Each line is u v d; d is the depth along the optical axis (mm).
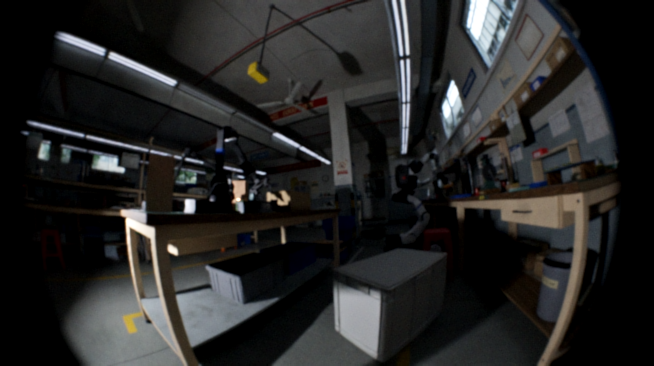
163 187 665
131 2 581
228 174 1185
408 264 842
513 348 278
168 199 674
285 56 2730
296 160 8648
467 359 379
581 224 149
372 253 2633
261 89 3621
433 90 3147
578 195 172
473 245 1680
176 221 463
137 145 1939
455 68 2039
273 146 4404
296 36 2300
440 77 2848
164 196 663
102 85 1767
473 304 773
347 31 2227
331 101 3879
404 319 641
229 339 709
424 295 737
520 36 541
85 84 1404
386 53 2661
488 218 1802
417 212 2191
